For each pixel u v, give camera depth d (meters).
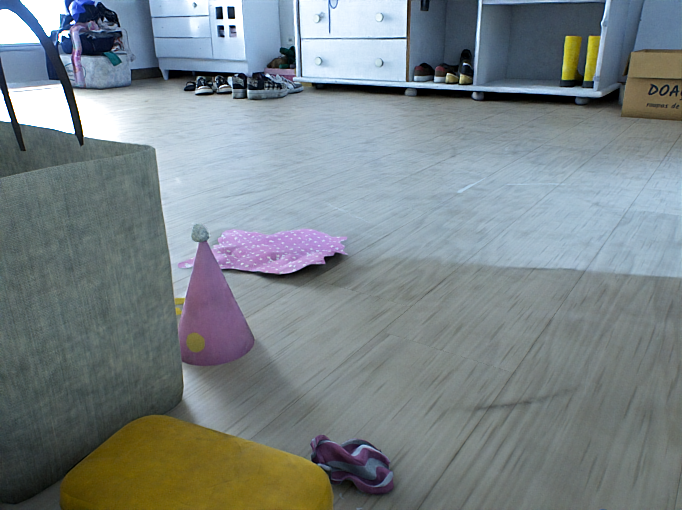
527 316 0.846
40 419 0.512
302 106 3.006
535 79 3.335
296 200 1.417
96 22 3.949
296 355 0.757
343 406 0.655
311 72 3.653
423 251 1.091
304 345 0.780
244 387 0.692
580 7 3.098
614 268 1.004
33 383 0.499
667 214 1.274
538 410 0.642
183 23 4.255
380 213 1.311
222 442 0.456
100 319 0.538
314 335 0.804
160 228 0.581
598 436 0.601
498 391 0.677
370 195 1.448
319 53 3.574
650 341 0.776
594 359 0.737
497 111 2.740
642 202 1.359
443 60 3.613
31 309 0.484
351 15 3.363
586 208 1.323
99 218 0.518
